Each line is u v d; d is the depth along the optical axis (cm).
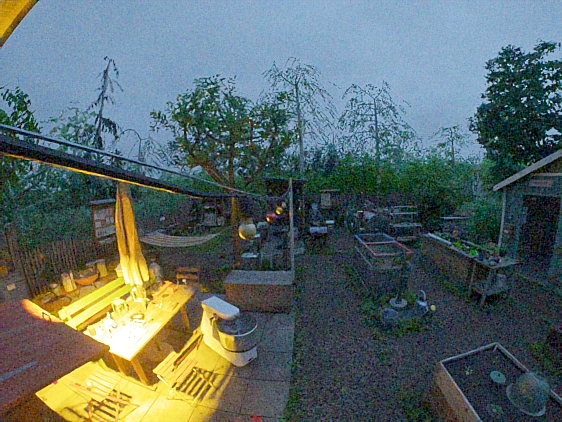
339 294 388.5
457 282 310.1
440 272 377.5
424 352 191.5
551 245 295.3
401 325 246.7
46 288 330.0
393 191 1064.5
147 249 729.6
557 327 94.0
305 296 394.3
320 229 712.2
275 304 338.1
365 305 331.2
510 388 68.3
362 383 172.4
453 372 107.7
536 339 123.5
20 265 247.2
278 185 1113.9
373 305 332.0
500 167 617.2
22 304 72.4
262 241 794.0
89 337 67.6
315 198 1118.4
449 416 83.2
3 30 16.1
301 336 274.4
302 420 137.2
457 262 317.8
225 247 761.8
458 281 307.3
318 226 765.2
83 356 52.6
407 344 216.1
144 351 222.5
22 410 38.7
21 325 53.6
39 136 5.9
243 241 841.2
